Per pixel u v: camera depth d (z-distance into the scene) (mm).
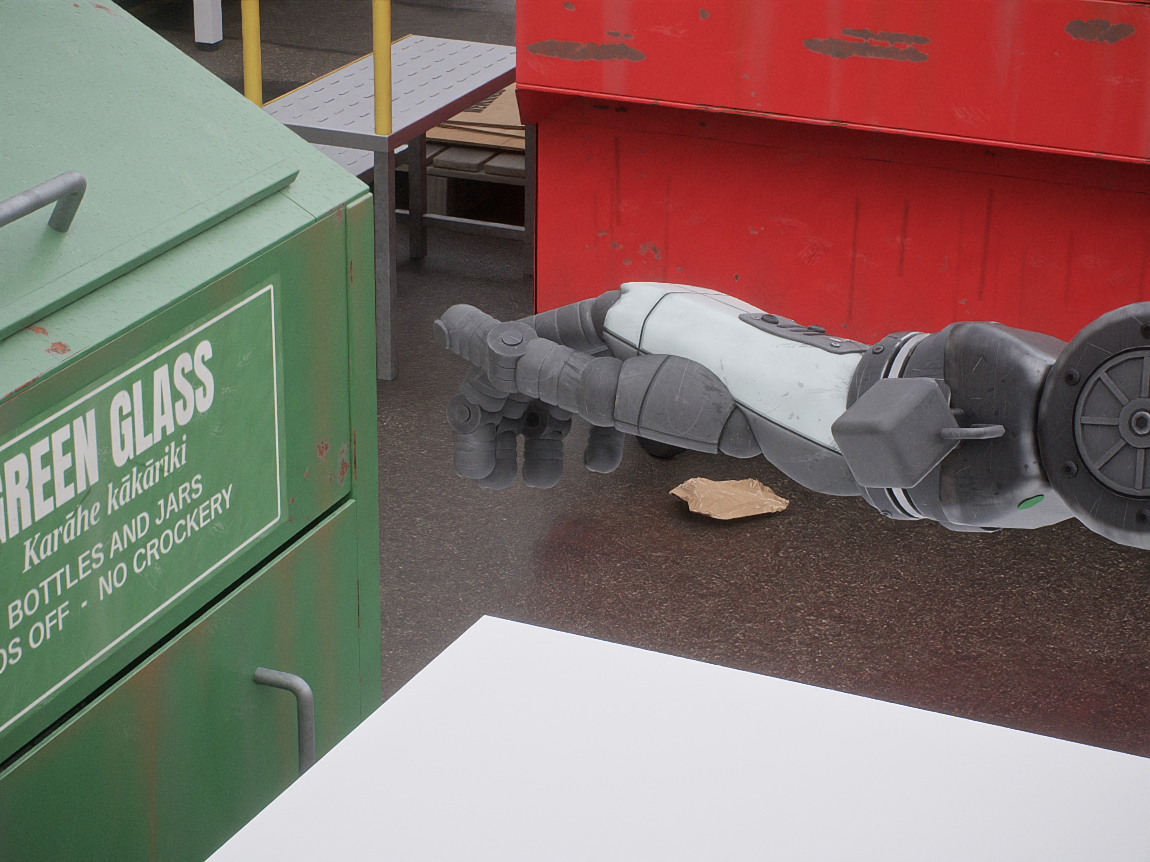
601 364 859
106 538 1697
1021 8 3325
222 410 1812
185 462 1776
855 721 1485
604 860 1344
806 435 832
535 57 3613
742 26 3480
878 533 3671
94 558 1687
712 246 3733
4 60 1849
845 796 1407
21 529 1604
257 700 1917
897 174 3588
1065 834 1373
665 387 847
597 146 3751
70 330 1648
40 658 1647
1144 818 1389
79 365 1636
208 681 1843
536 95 3674
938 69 3395
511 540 3635
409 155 4698
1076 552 3621
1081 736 3136
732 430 845
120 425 1691
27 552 1614
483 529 3668
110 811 1746
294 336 1894
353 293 1964
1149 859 1351
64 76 1870
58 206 1708
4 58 1851
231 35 6301
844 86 3453
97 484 1677
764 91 3499
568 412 936
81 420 1647
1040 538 3662
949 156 3545
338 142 4078
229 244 1813
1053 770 1436
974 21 3355
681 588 3500
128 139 1846
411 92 4280
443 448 3938
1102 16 3289
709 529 3677
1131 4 3270
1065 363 778
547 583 3509
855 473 739
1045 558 3601
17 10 1911
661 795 1406
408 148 4694
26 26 1899
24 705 1638
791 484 3828
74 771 1695
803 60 3463
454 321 878
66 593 1663
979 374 798
